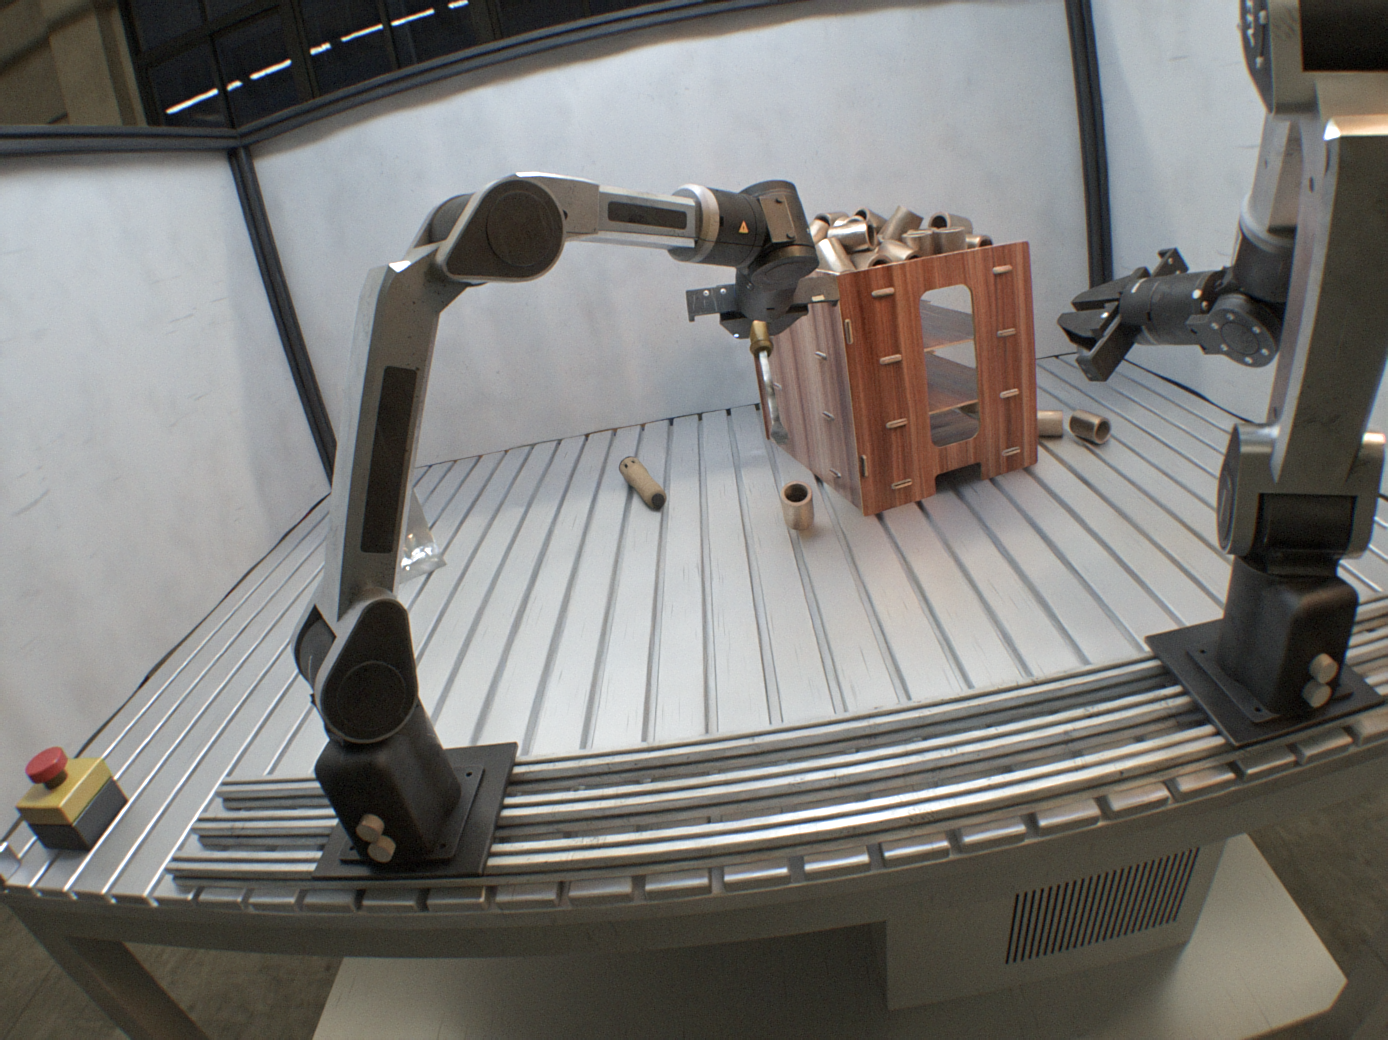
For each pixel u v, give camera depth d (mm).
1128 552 663
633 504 1010
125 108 4552
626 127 1130
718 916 471
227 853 500
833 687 610
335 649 418
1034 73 1061
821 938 980
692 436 1215
